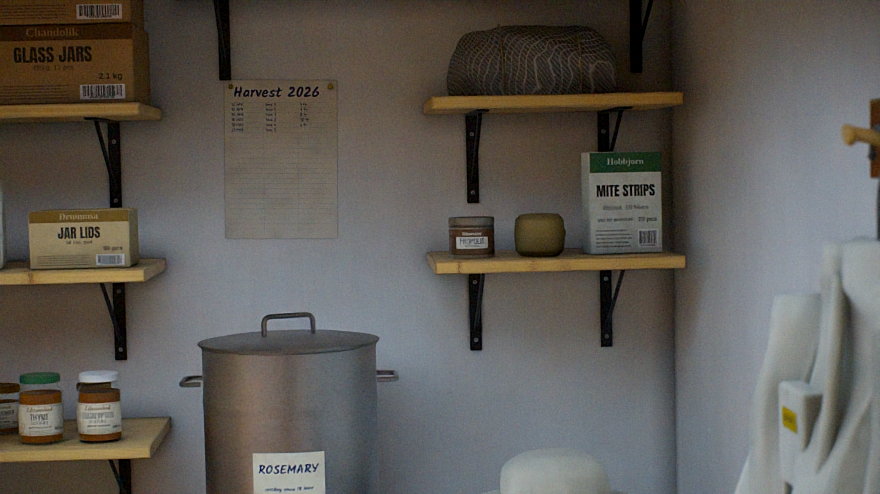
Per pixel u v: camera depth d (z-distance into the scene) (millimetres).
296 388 2700
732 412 2635
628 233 2857
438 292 3081
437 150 3066
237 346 2731
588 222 2861
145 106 2794
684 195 2975
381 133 3059
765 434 1829
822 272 1685
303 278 3066
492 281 3085
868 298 1586
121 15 2738
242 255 3058
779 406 1797
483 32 2859
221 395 2742
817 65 2108
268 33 3038
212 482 2782
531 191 3079
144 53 2873
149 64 2935
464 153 3069
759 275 2438
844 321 1666
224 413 2738
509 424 3102
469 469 3102
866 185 1919
